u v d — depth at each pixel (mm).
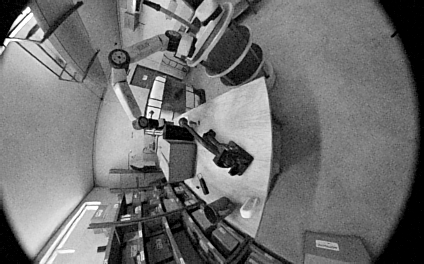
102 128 1845
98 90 1562
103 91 1825
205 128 500
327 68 351
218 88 1627
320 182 372
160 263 468
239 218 244
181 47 479
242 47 459
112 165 1936
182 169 501
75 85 774
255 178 240
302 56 516
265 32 818
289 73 656
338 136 318
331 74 334
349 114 251
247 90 304
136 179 2055
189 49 484
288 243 366
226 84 870
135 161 2258
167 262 517
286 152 666
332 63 306
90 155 1478
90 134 1491
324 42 309
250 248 542
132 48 283
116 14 894
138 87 2572
